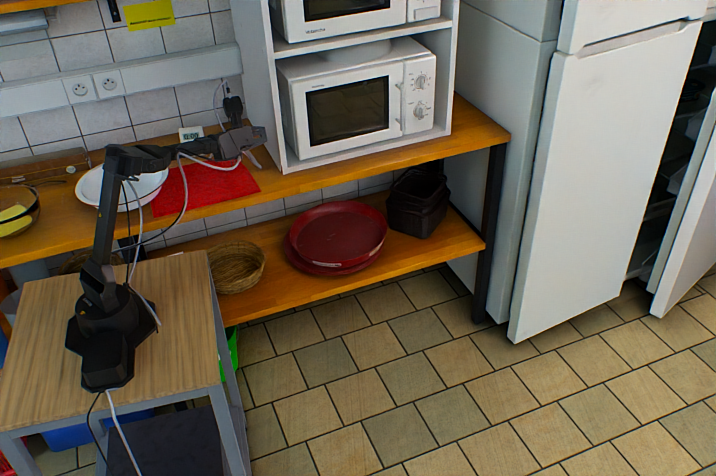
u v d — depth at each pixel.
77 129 1.956
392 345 2.451
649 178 2.198
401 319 2.563
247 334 2.528
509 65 1.926
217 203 1.737
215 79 2.036
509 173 2.088
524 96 1.895
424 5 1.706
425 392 2.265
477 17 2.022
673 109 2.043
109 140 2.015
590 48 1.754
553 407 2.192
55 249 1.612
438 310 2.597
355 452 2.079
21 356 1.406
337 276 2.140
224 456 1.883
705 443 2.055
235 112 1.617
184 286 1.576
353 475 2.012
